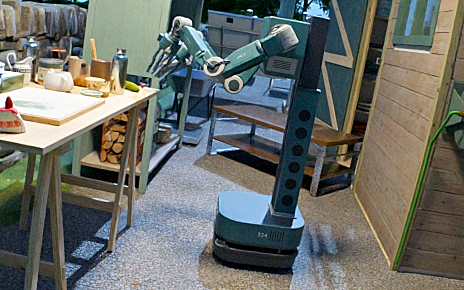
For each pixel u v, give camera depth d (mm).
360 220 3281
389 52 3476
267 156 3952
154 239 2489
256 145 4273
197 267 2275
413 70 2857
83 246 2268
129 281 2040
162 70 2316
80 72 2299
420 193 2447
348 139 3771
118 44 2905
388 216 2826
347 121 4817
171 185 3358
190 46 2155
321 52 2225
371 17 4550
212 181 3598
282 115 4377
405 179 2634
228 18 6986
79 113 1560
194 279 2159
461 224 2470
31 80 2069
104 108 1760
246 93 9056
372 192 3305
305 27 2117
